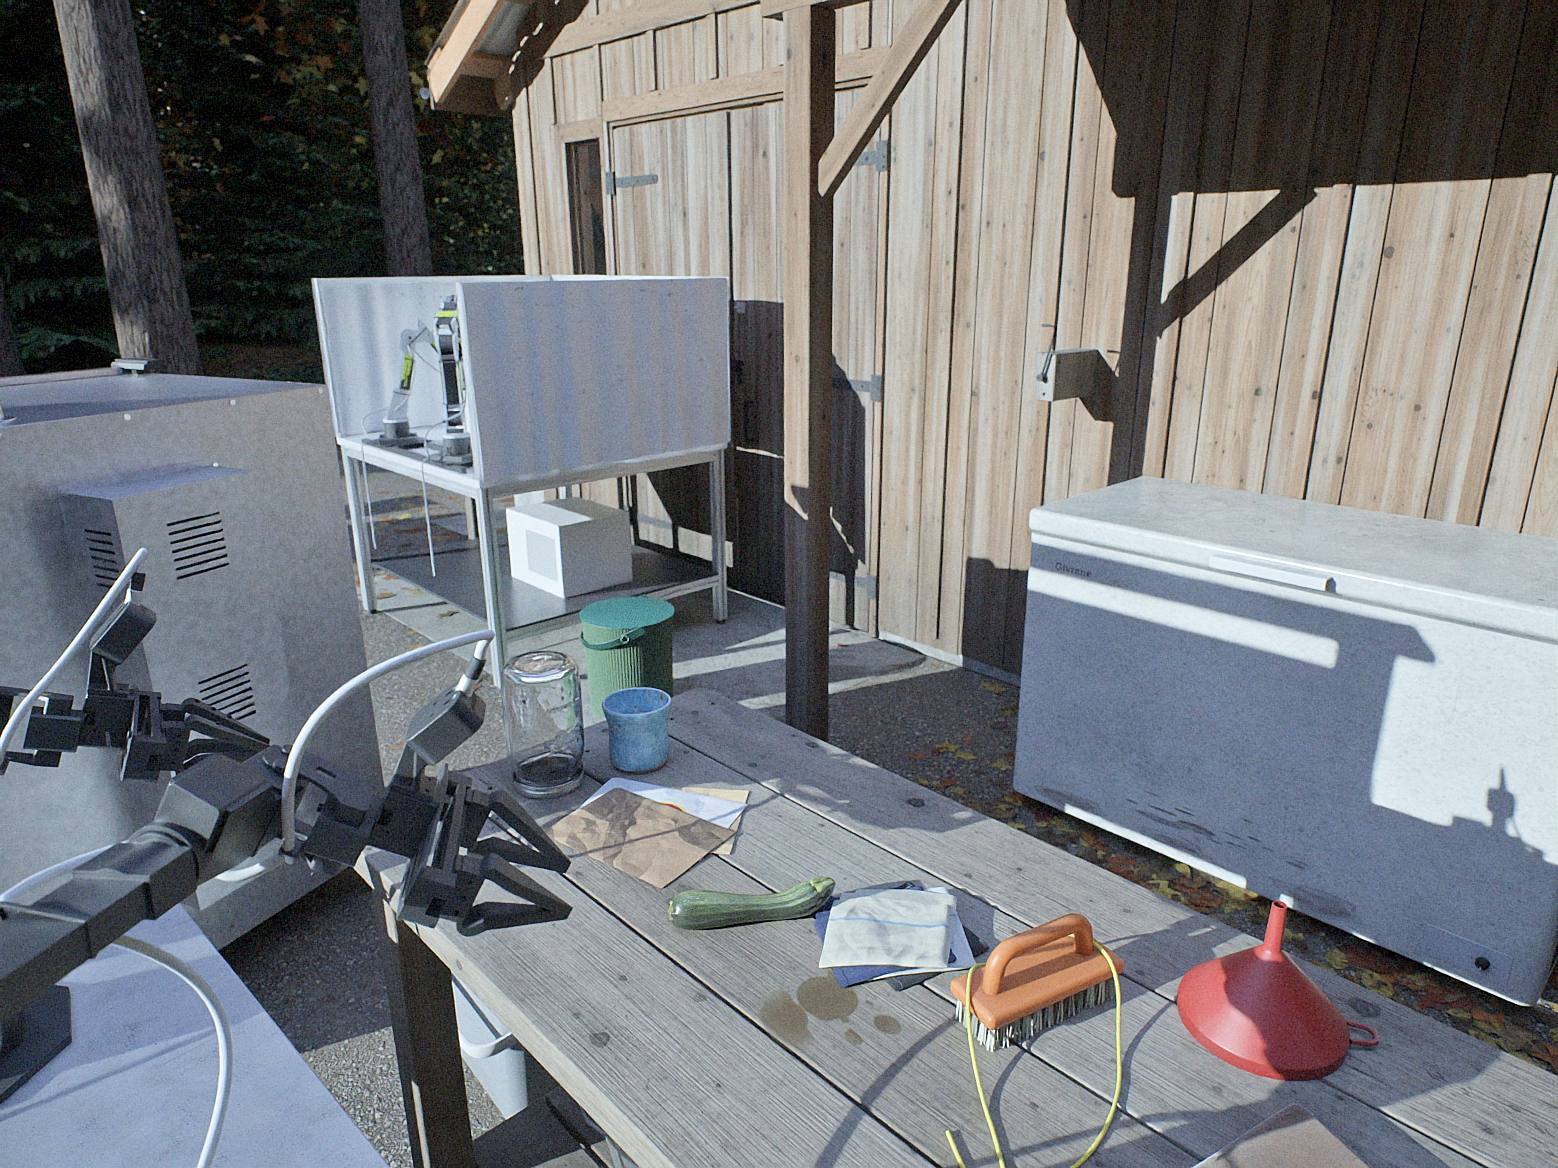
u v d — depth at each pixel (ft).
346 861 2.180
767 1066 2.823
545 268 17.155
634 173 14.888
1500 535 7.541
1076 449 10.580
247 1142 2.892
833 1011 3.026
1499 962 6.579
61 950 1.580
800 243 7.950
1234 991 2.889
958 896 3.572
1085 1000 3.042
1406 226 8.028
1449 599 6.329
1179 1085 2.752
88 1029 3.322
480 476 10.872
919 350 11.787
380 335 13.759
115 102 20.021
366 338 13.693
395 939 4.055
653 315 11.831
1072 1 9.533
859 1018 3.000
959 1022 2.983
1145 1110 2.672
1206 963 3.093
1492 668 6.252
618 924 3.430
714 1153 2.549
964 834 3.957
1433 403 8.155
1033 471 10.958
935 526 12.117
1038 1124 2.630
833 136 7.817
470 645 13.164
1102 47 9.474
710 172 13.706
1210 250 9.160
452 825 2.318
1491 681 6.271
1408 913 6.933
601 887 3.633
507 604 12.372
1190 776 7.905
